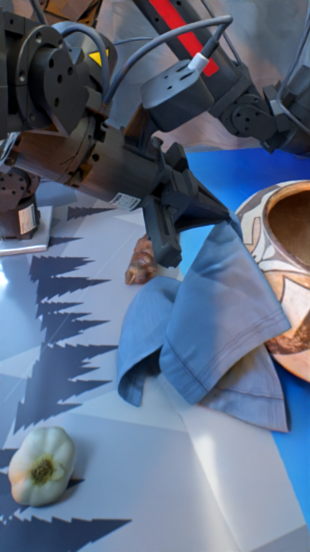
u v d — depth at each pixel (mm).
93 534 294
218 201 364
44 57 212
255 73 778
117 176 290
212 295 365
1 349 420
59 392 383
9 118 199
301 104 494
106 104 293
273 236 394
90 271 520
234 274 363
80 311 465
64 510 306
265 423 351
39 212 594
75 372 401
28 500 297
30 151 264
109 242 570
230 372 399
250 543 293
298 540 295
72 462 314
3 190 503
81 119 286
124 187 295
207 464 336
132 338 413
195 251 560
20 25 200
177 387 367
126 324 433
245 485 324
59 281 503
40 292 487
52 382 391
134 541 292
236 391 382
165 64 741
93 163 281
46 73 210
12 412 366
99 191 294
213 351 368
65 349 422
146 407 374
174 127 285
